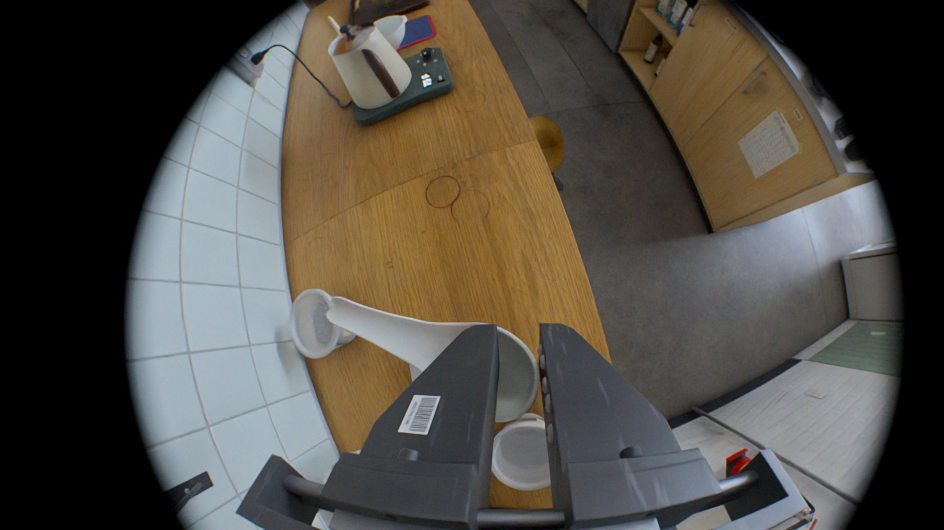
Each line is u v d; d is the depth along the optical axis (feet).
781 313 4.049
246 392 0.896
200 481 0.495
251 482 0.738
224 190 0.865
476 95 1.276
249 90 0.899
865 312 3.256
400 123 1.303
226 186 0.877
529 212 1.296
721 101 2.317
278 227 1.323
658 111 3.697
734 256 4.070
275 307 1.226
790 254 3.975
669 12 2.240
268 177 1.223
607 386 0.251
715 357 4.171
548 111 4.120
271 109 1.166
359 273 1.350
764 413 3.061
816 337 4.001
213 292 0.804
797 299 4.007
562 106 4.102
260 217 1.161
